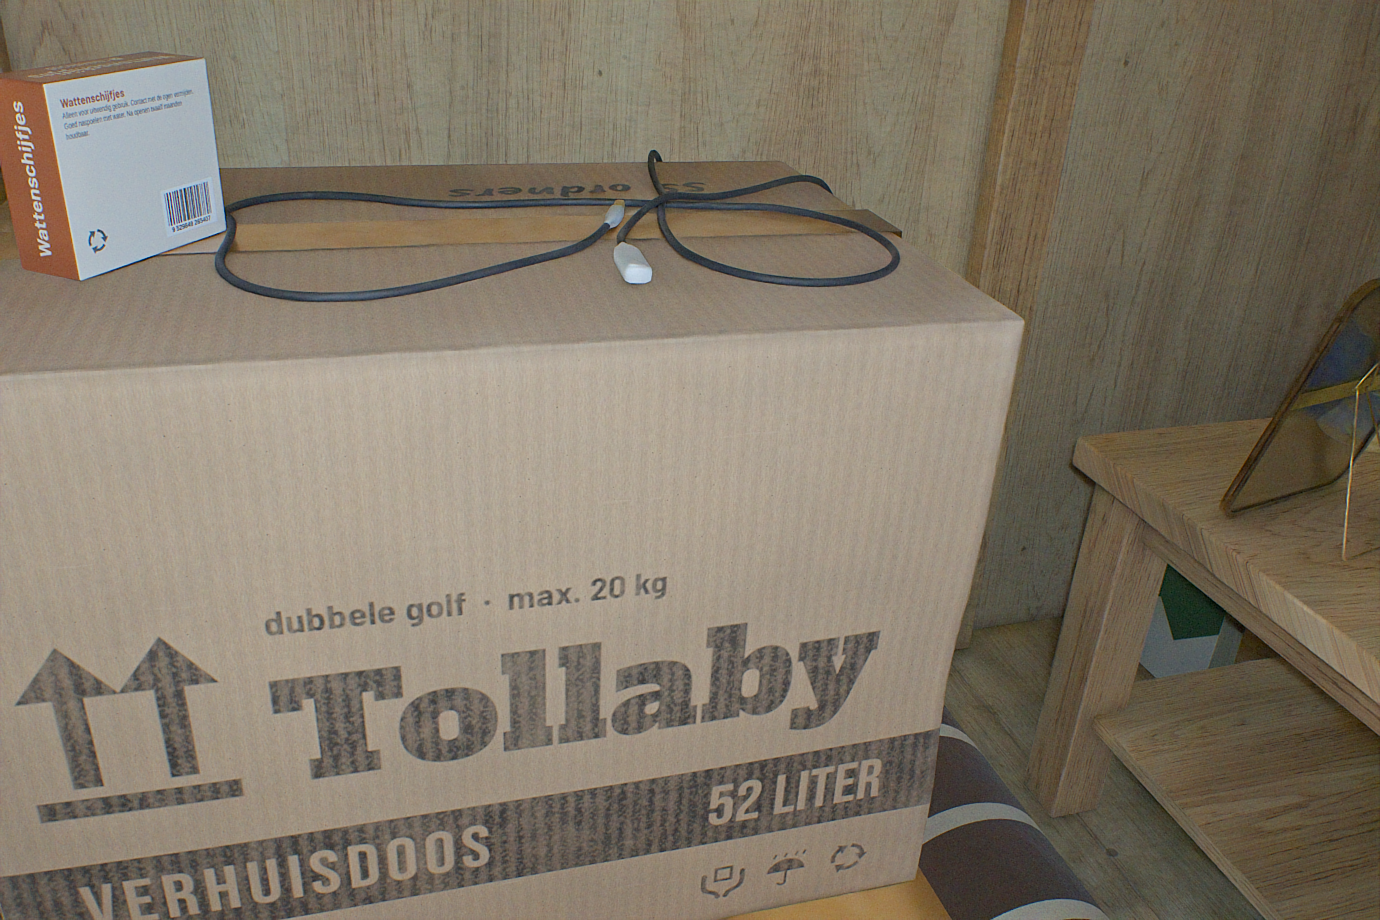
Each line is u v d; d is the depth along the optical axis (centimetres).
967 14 116.3
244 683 49.8
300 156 103.7
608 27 106.6
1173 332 143.1
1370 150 139.4
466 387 46.5
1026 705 142.1
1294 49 129.7
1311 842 103.8
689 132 113.4
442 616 51.0
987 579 152.7
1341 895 98.2
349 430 45.9
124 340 44.8
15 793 49.1
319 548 47.9
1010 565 152.8
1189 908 114.1
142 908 53.7
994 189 122.7
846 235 63.7
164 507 45.3
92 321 46.3
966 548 57.9
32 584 45.1
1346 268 146.9
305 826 54.1
